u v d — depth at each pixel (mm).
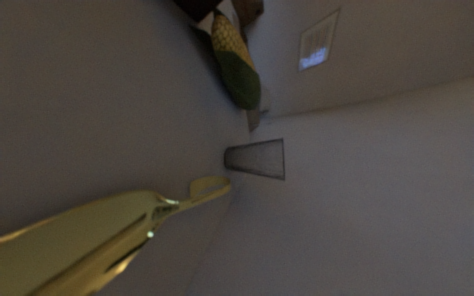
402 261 124
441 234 144
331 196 188
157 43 91
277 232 148
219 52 113
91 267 61
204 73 137
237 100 188
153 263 84
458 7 1372
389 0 1435
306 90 1868
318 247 131
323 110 1541
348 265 120
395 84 1567
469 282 119
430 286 115
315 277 114
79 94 59
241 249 138
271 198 201
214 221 144
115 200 62
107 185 64
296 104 1994
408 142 328
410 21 1434
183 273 105
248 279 117
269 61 1935
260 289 112
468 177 211
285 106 2077
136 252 69
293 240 138
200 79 130
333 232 142
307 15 1629
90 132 60
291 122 1056
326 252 127
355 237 138
